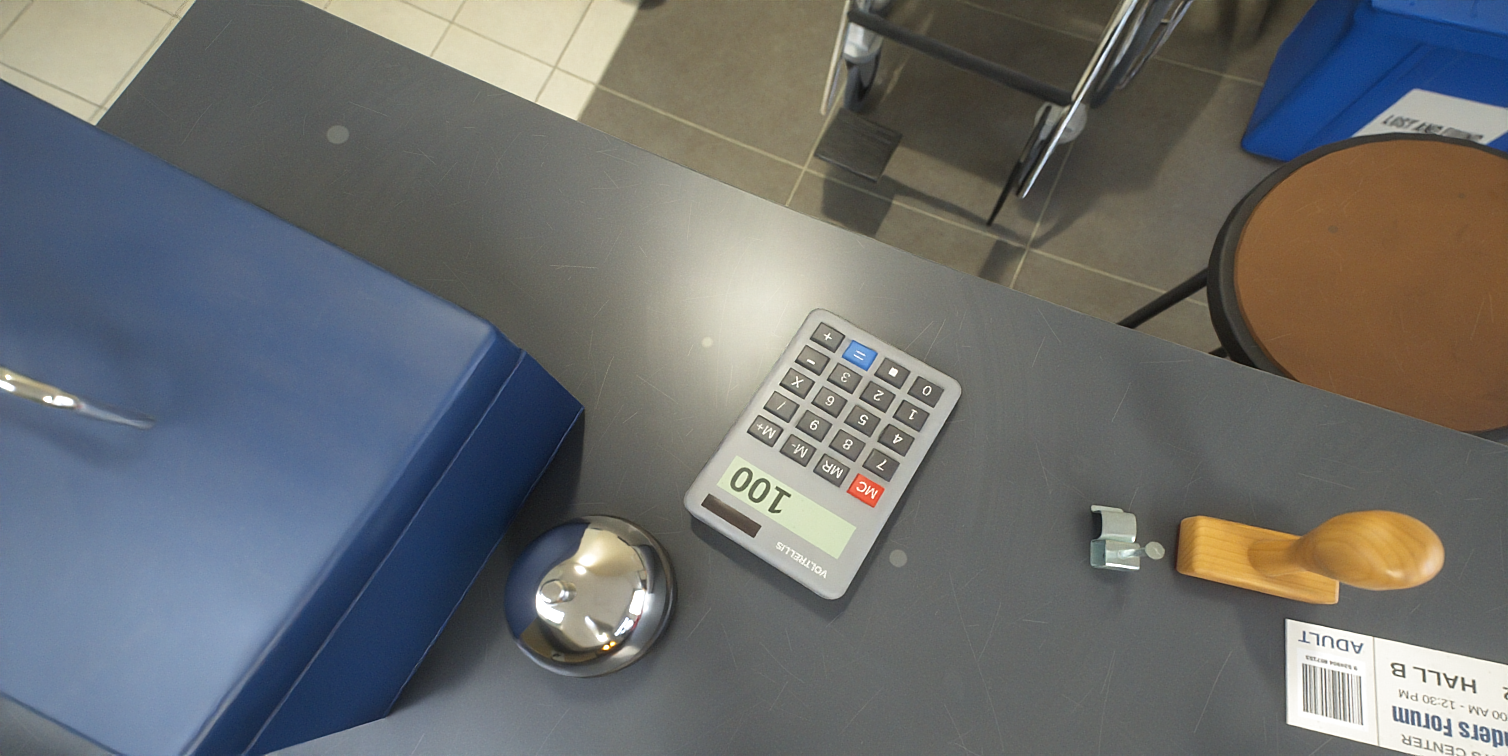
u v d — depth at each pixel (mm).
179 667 195
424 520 234
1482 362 570
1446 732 270
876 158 1236
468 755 274
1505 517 291
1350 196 610
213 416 214
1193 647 279
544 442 289
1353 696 273
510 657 283
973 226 1362
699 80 1464
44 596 201
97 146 239
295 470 209
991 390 310
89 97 1461
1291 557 252
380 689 263
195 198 234
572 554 246
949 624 283
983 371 312
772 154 1416
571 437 308
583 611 239
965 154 1404
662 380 314
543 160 346
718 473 283
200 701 193
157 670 195
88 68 1478
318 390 216
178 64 360
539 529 297
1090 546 290
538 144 348
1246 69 1432
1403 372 569
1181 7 1065
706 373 315
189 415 214
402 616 251
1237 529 274
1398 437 300
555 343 320
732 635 283
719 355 317
